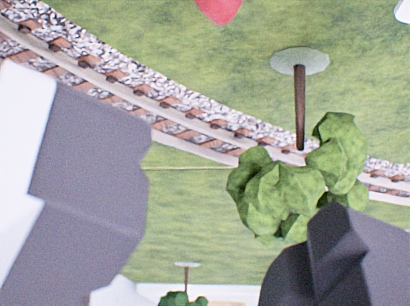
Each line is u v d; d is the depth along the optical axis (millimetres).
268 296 75
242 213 327
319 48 357
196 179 582
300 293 70
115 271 52
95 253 50
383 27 333
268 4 319
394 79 386
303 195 305
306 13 325
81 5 327
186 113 436
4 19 332
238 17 332
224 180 581
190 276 1057
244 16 331
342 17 326
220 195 625
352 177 320
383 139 475
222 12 283
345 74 384
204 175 571
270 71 385
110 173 53
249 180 337
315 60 364
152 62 382
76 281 52
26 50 365
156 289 1198
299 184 306
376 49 354
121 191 52
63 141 52
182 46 363
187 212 688
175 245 842
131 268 1016
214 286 1181
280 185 312
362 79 388
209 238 795
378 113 433
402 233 69
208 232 767
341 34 342
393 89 398
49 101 55
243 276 1034
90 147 54
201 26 342
